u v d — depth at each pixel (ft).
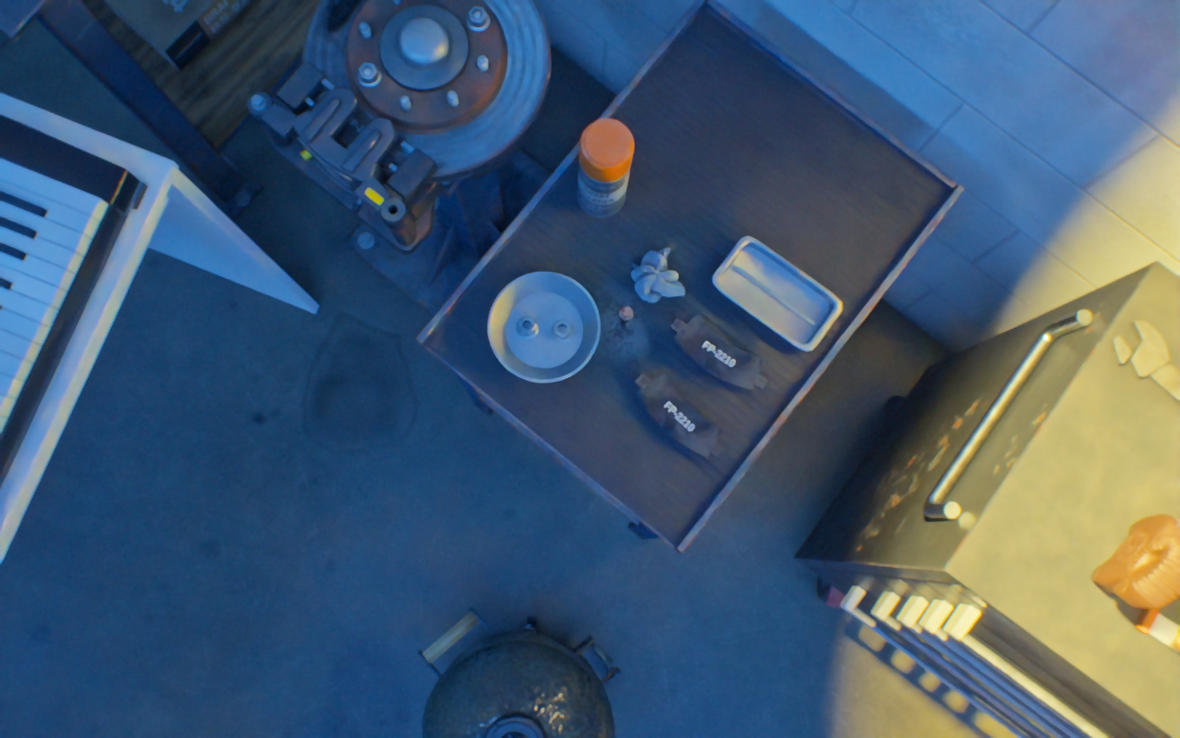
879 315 7.546
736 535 7.322
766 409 4.794
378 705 7.138
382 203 4.620
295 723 7.115
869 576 5.423
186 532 7.278
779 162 4.953
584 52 7.501
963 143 5.249
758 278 4.863
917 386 6.817
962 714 7.177
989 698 5.378
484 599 7.242
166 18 6.692
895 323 7.539
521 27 4.874
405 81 4.721
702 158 4.951
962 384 5.784
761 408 4.795
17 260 4.218
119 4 6.701
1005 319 6.536
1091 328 4.432
